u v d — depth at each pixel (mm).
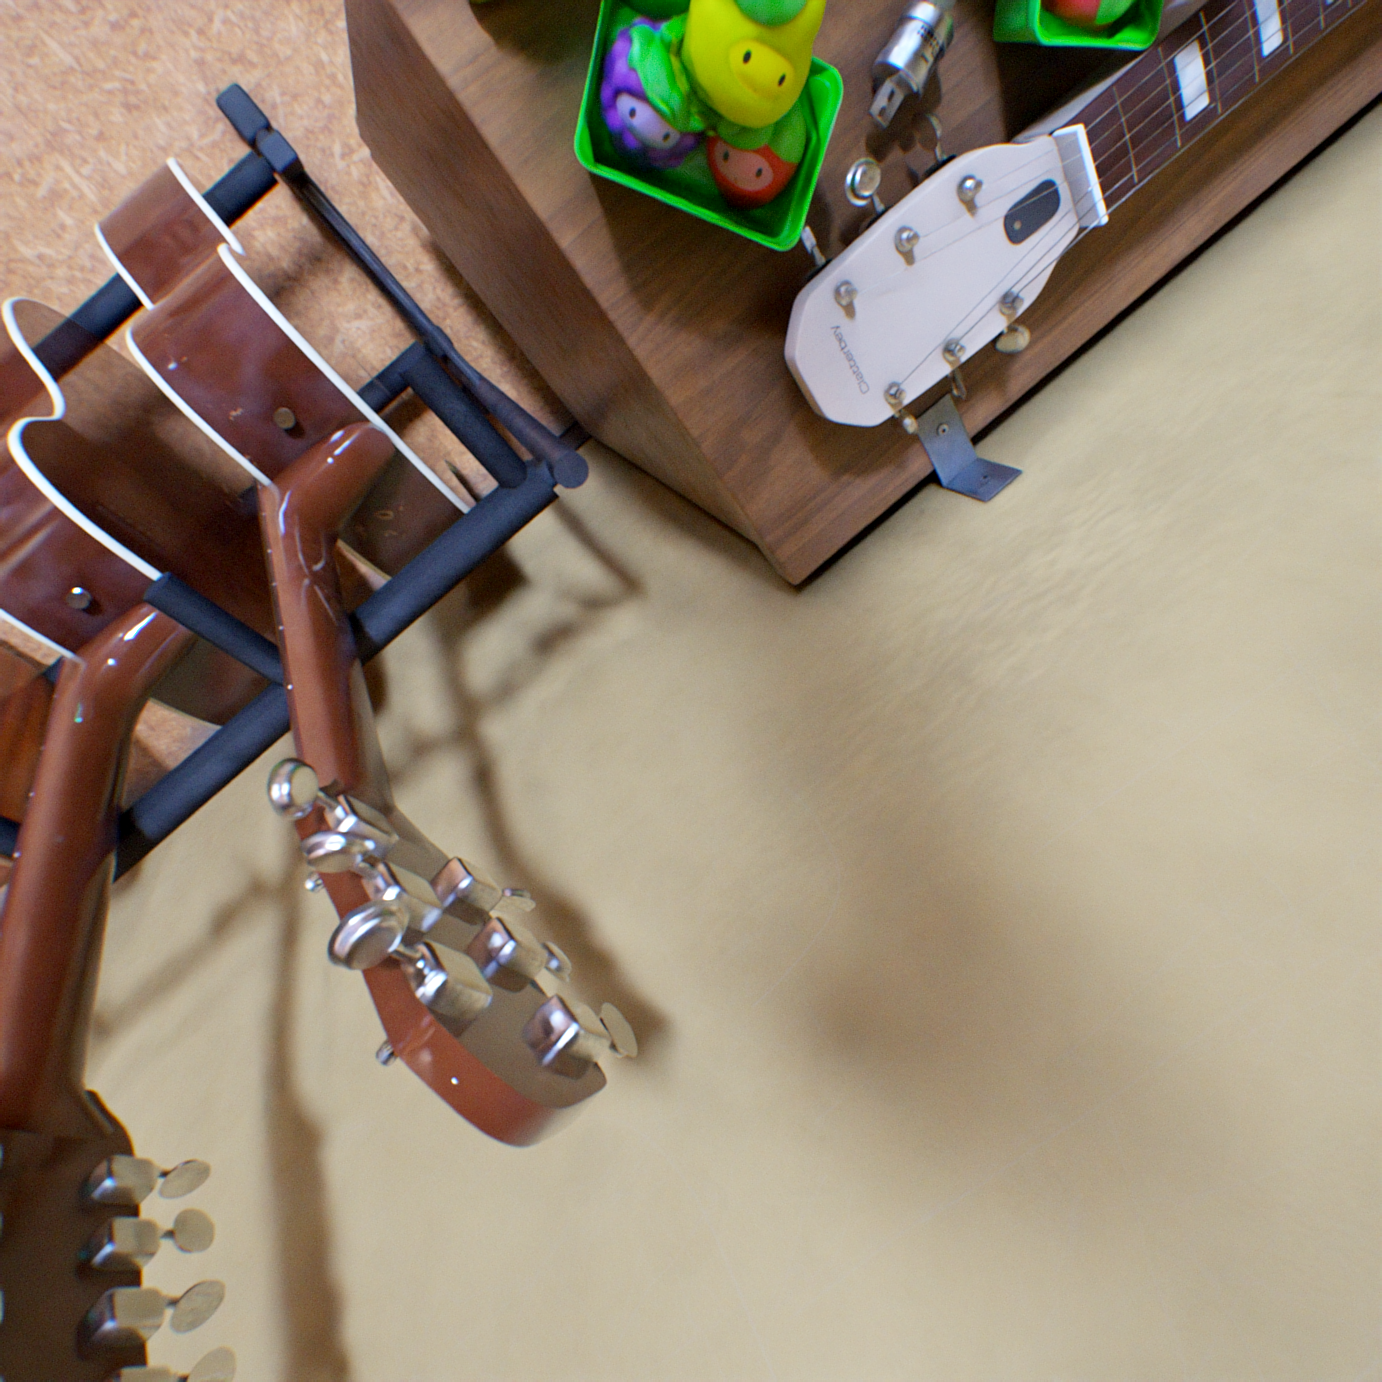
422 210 809
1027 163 384
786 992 347
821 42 382
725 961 377
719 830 438
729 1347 268
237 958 682
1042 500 461
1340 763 276
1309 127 495
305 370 549
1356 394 377
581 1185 342
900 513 537
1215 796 294
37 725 951
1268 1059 235
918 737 398
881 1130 286
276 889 728
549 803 555
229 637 472
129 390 806
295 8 865
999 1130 264
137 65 843
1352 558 324
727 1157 313
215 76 868
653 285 407
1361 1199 204
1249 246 504
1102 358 518
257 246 787
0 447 546
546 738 618
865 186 391
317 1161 451
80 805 475
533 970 292
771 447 471
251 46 867
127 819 513
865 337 414
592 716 599
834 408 428
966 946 313
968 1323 235
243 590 687
